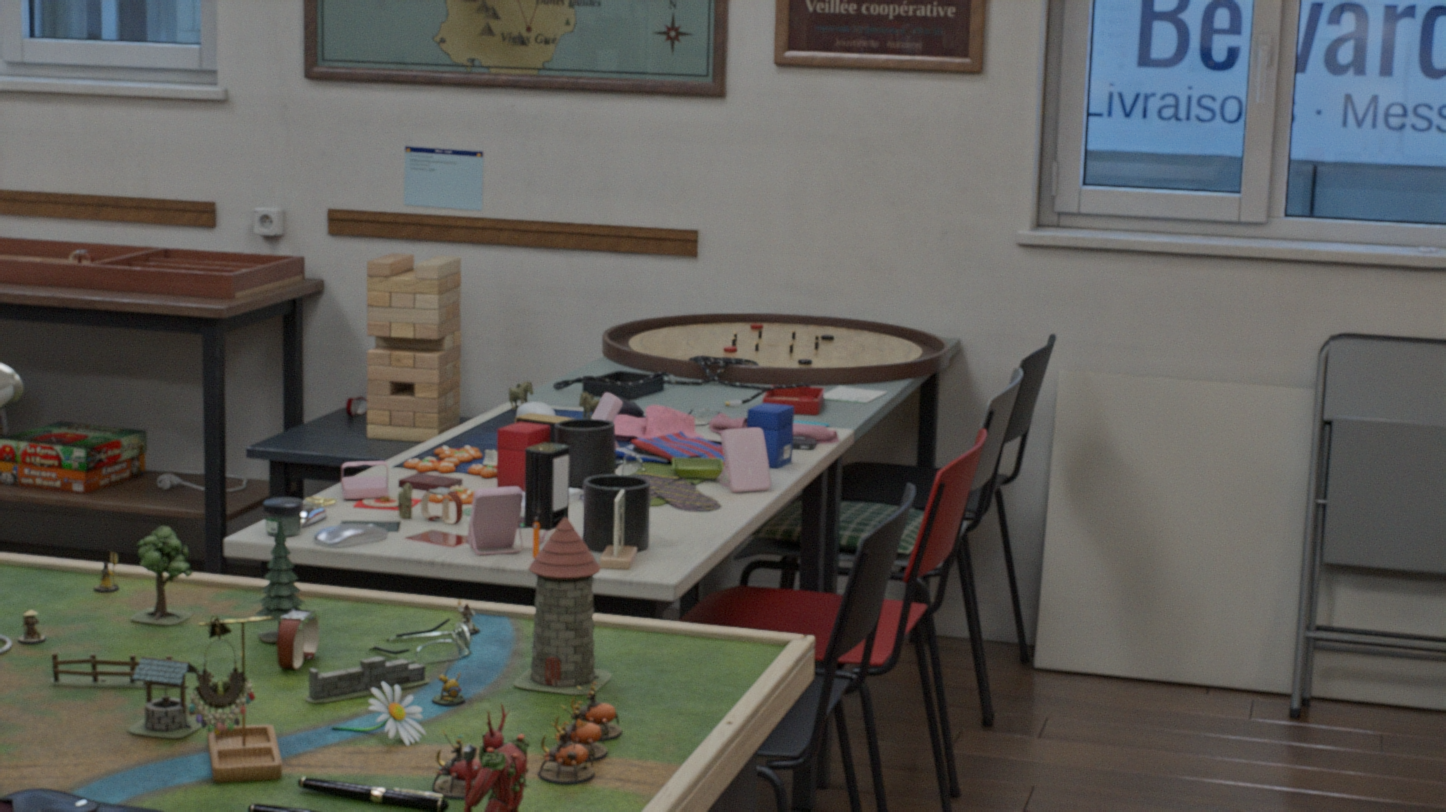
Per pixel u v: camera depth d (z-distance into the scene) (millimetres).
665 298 5757
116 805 1905
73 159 6120
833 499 4507
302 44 5895
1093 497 5442
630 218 5746
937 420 5629
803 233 5638
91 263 5693
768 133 5618
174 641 2385
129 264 5855
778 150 5619
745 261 5688
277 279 5807
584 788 1994
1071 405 5468
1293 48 5387
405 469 3962
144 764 2022
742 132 5635
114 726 2119
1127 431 5432
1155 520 5404
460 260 5694
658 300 5763
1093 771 4770
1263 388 5362
